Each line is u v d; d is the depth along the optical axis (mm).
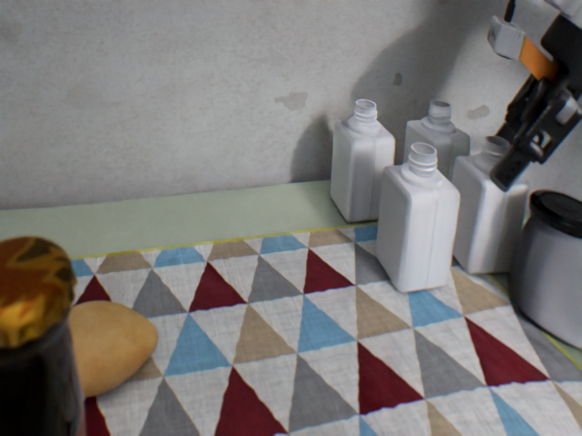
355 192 546
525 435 335
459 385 358
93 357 320
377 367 371
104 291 438
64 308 116
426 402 344
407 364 374
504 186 450
